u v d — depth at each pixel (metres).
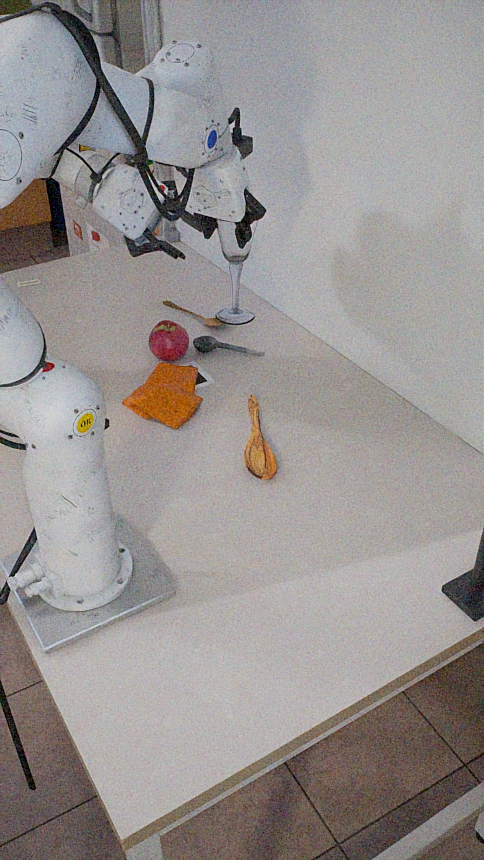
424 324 1.222
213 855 1.498
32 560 1.017
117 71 0.770
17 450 1.228
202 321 1.565
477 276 1.092
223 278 1.726
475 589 0.951
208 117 0.852
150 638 0.926
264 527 1.078
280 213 1.476
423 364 1.256
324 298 1.441
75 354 1.466
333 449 1.219
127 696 0.862
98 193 1.235
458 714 1.738
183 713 0.843
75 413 0.793
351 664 0.892
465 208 1.070
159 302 1.636
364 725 1.719
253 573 1.008
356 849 1.504
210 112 0.855
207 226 1.153
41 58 0.601
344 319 1.407
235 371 1.410
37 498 0.865
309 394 1.345
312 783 1.613
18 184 0.600
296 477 1.164
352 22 1.143
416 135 1.105
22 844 1.520
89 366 1.431
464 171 1.050
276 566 1.018
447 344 1.191
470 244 1.084
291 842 1.516
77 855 1.502
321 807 1.572
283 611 0.956
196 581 0.998
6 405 0.809
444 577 0.998
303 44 1.256
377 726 1.717
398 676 0.878
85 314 1.597
